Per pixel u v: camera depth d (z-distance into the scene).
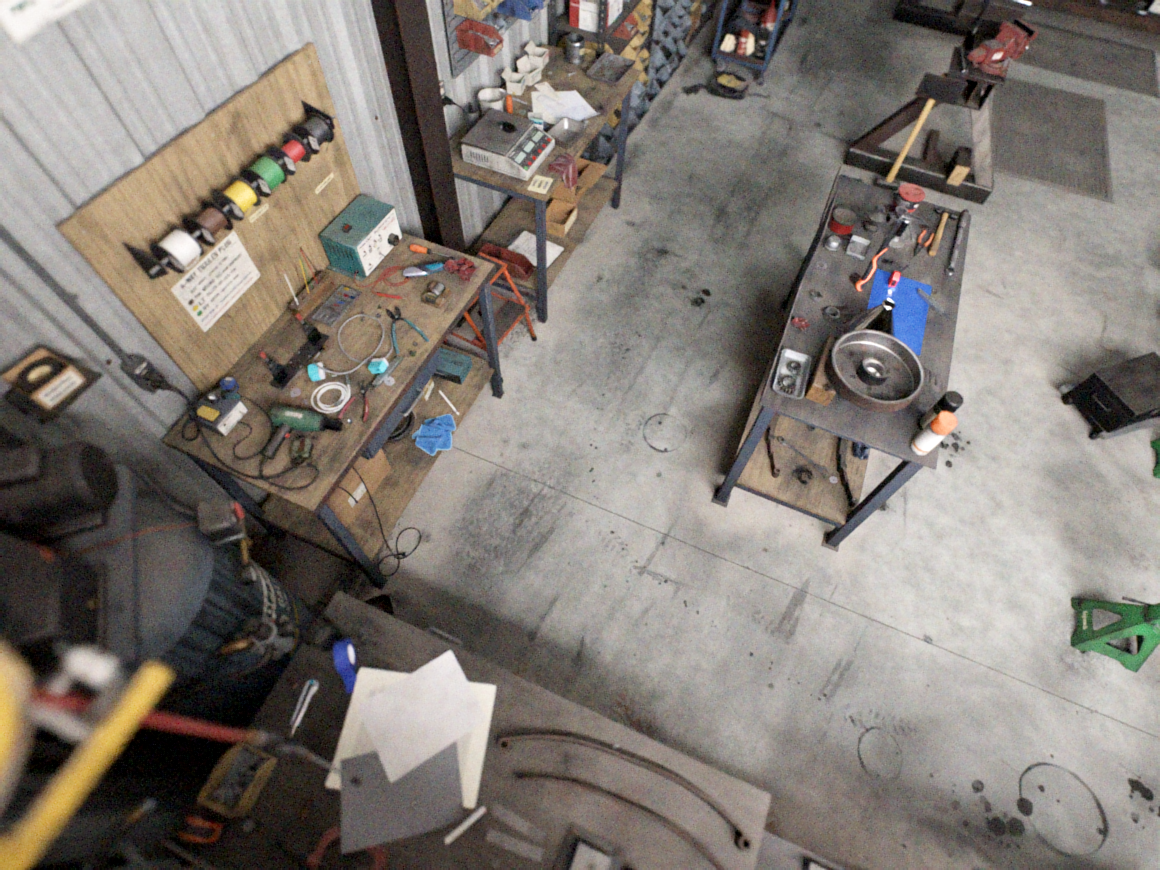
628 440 3.117
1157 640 2.491
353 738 1.594
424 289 2.380
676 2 4.232
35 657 1.207
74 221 1.486
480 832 1.503
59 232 1.508
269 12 1.819
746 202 4.150
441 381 2.949
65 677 0.676
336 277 2.391
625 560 2.786
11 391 1.540
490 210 3.674
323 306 2.304
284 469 1.948
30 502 1.278
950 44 5.458
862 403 2.089
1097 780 2.407
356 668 1.686
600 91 3.167
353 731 1.602
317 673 1.674
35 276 1.493
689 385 3.317
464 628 2.593
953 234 2.773
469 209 3.425
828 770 2.378
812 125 4.676
